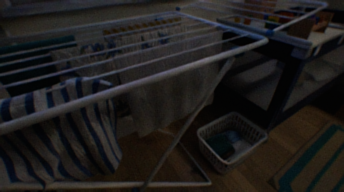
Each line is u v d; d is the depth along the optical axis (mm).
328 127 1360
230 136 1266
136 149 1251
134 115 515
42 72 555
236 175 1072
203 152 1163
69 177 410
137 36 539
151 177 550
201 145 1142
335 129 1342
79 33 845
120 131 1301
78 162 414
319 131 1330
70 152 391
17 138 300
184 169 1114
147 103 524
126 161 1174
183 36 627
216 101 1676
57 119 311
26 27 729
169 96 562
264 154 1186
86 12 817
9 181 325
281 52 925
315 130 1344
